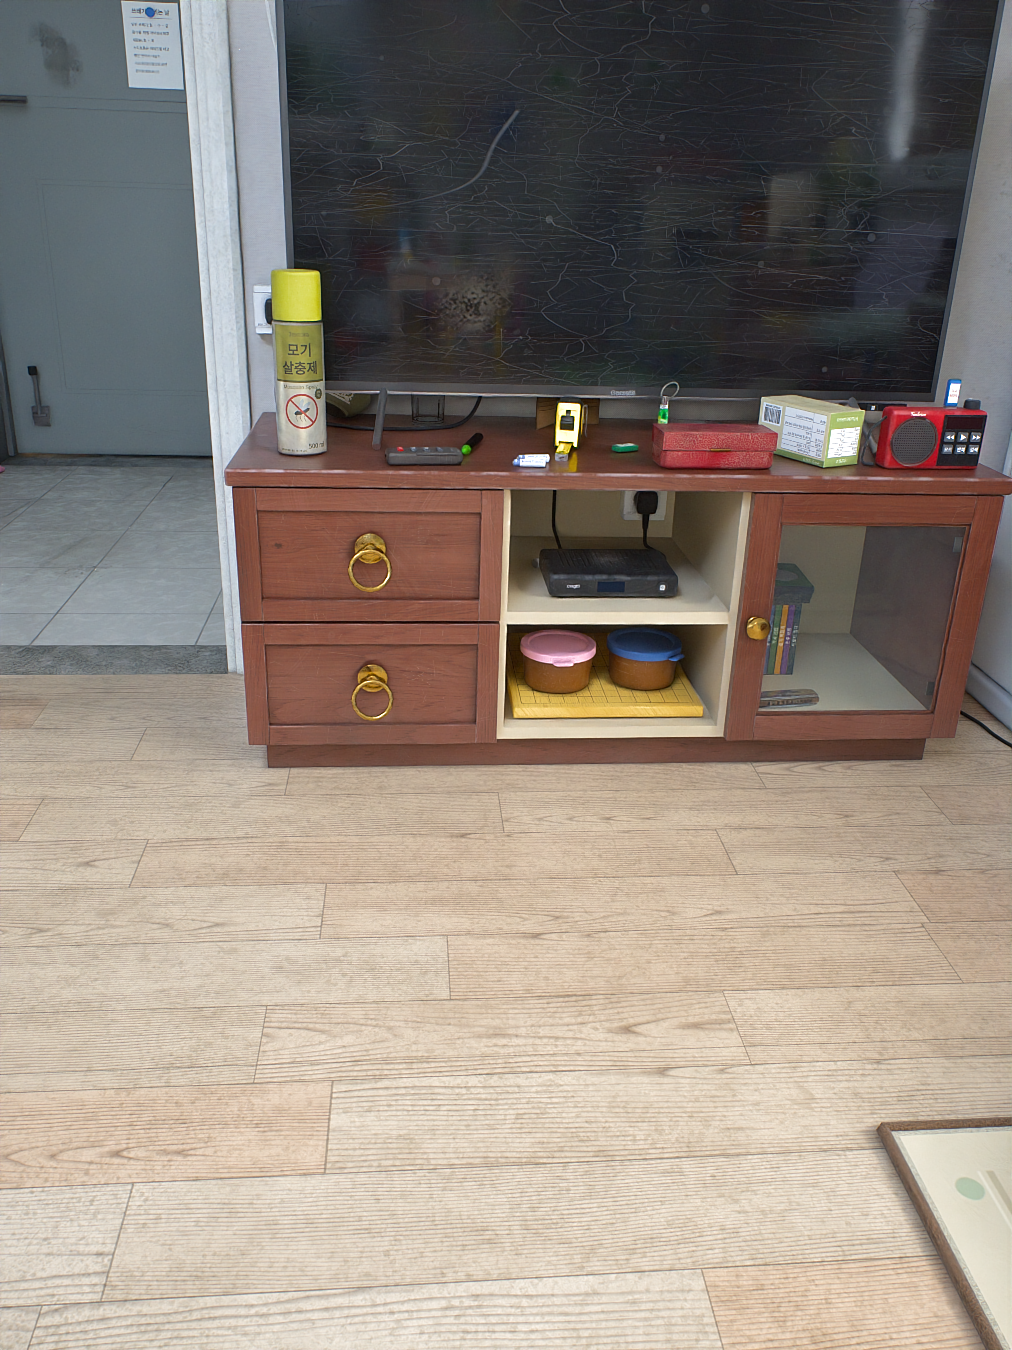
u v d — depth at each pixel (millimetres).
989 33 1497
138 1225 913
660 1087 1076
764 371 1647
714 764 1705
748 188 1546
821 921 1337
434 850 1454
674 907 1354
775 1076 1095
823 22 1474
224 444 1807
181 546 2657
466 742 1605
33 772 1612
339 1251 897
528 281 1568
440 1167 978
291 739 1579
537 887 1383
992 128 1734
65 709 1809
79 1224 912
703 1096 1067
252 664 1530
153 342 3375
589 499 1894
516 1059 1105
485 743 1663
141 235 3257
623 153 1515
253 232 1698
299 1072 1079
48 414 3418
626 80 1480
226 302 1718
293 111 1460
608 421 1816
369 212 1515
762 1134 1026
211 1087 1057
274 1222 920
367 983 1204
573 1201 950
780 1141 1019
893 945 1298
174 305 3340
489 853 1452
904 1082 1093
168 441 3493
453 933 1291
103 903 1322
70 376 3392
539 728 1627
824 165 1543
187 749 1694
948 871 1448
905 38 1491
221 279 1705
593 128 1500
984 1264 896
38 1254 886
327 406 1748
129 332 3358
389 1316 847
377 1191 953
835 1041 1144
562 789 1617
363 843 1464
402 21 1431
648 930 1309
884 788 1652
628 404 1851
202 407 3462
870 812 1584
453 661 1563
